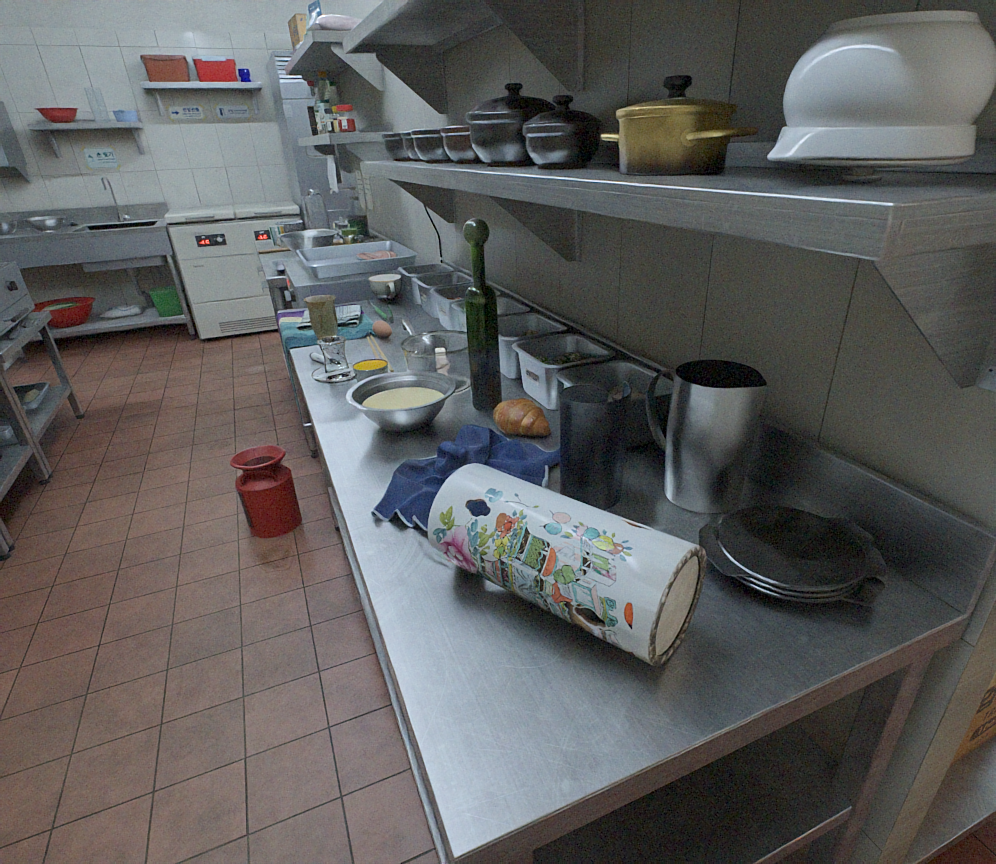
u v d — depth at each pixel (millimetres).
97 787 1393
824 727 893
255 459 2267
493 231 1659
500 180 892
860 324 695
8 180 4298
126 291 4870
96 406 3515
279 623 1854
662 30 886
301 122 4210
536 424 1023
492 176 915
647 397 857
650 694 553
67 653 1773
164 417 3334
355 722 1526
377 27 1324
